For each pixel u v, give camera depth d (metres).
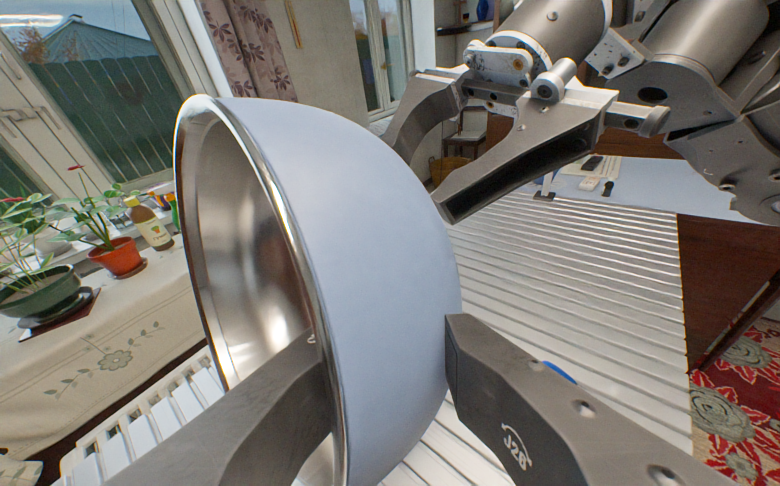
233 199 0.199
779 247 0.777
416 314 0.085
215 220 0.200
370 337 0.073
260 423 0.056
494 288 0.627
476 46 0.171
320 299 0.067
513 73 0.163
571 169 1.252
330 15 1.647
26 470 0.667
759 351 1.135
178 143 0.145
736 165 0.195
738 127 0.175
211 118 0.119
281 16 1.429
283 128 0.086
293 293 0.236
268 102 0.102
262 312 0.230
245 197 0.203
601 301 0.556
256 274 0.232
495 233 0.814
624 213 0.800
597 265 0.642
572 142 0.145
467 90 0.192
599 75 2.086
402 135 0.195
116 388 0.818
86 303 0.812
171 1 1.202
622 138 2.092
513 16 0.162
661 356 0.449
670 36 0.173
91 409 0.783
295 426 0.068
